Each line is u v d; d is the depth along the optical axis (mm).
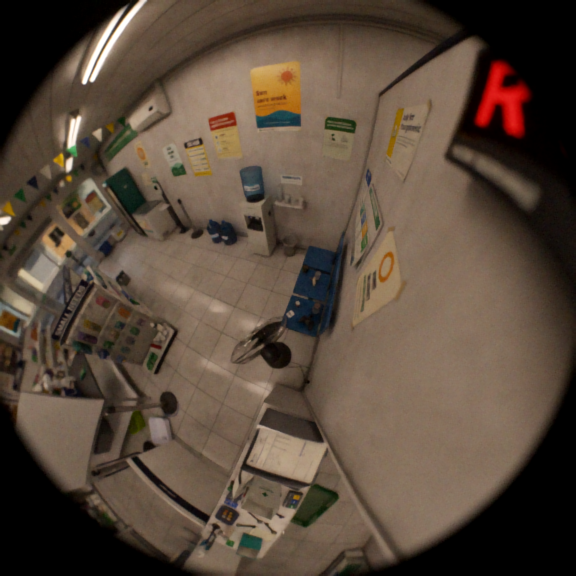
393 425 162
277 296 2069
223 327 1843
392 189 493
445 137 142
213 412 1233
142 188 2487
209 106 982
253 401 1331
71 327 527
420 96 168
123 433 689
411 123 268
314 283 1610
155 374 1424
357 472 144
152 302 2073
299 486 259
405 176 372
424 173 256
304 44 364
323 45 343
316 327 1401
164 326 1691
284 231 2373
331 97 736
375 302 490
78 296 607
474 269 117
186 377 1452
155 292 2187
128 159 1763
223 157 1560
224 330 1820
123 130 1158
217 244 2738
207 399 1318
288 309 1524
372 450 162
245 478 325
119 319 1070
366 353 428
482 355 73
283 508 254
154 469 382
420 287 257
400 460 93
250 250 2586
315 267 1803
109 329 943
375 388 288
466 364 92
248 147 1384
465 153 73
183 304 2045
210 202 2342
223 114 1064
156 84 602
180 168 1835
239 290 2149
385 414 201
